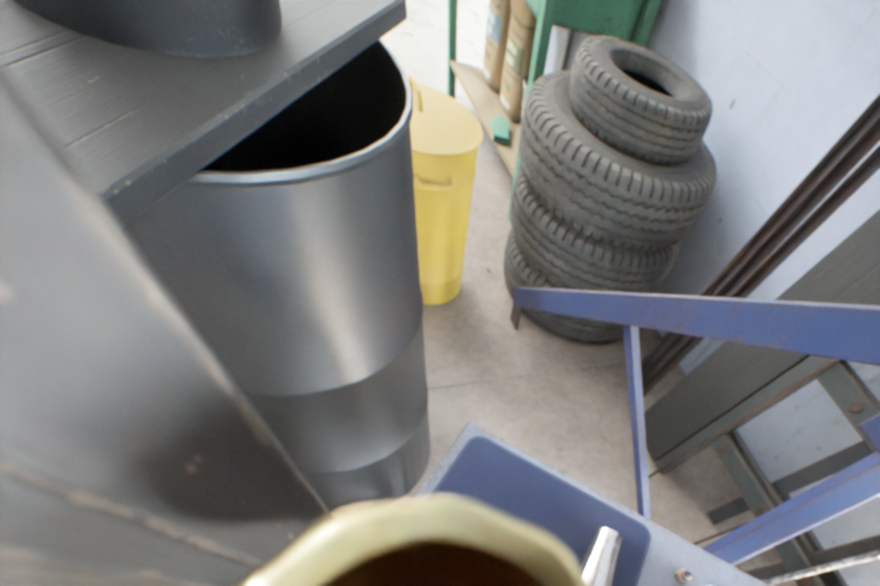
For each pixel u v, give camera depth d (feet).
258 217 1.149
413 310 2.069
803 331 1.786
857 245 2.831
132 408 0.241
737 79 3.913
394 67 1.538
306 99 1.913
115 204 0.836
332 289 1.481
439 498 0.223
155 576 0.343
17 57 0.906
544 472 1.426
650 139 3.400
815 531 4.444
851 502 1.682
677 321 2.453
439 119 3.359
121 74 0.974
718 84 4.095
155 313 0.223
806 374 3.214
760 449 4.812
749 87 3.833
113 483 0.257
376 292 1.664
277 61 1.178
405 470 3.289
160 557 0.336
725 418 3.851
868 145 2.784
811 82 3.376
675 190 3.558
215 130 1.003
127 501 0.275
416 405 2.743
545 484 1.406
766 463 4.788
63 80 0.914
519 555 0.252
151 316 0.222
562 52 6.019
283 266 1.304
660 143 3.452
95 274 0.188
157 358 0.239
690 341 4.238
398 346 2.066
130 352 0.222
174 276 1.228
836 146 2.978
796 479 3.682
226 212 1.104
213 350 1.532
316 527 0.199
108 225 0.188
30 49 0.928
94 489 0.247
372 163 1.282
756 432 4.800
